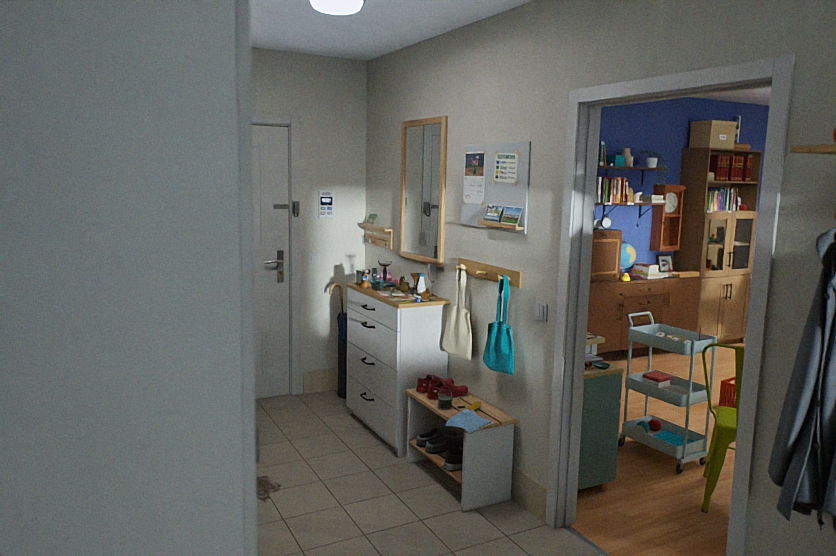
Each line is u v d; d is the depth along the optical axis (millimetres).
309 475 3667
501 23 3380
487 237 3583
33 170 1040
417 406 3825
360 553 2928
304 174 4795
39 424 1094
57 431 1108
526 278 3290
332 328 5071
